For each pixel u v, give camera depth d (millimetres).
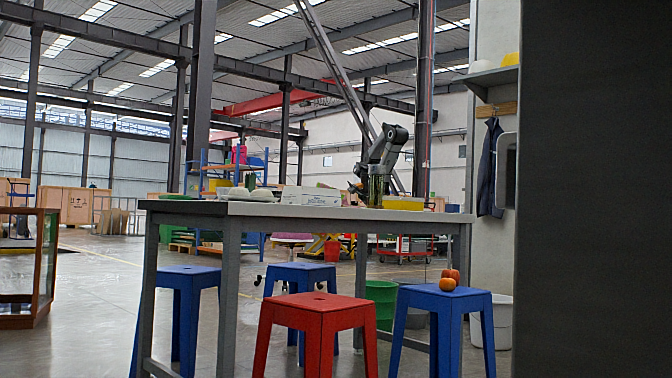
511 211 3829
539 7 106
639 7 92
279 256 8335
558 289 99
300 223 1696
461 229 2248
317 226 1742
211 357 2524
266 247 10251
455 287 1909
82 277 5042
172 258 7271
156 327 3098
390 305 3154
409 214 1993
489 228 3958
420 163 16087
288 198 2013
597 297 94
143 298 1974
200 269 2273
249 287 4859
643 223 89
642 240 89
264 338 1579
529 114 106
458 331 1837
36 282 2929
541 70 105
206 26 11218
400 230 2008
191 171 10489
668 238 86
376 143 2439
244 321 3370
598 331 93
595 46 97
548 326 100
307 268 2501
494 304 2873
